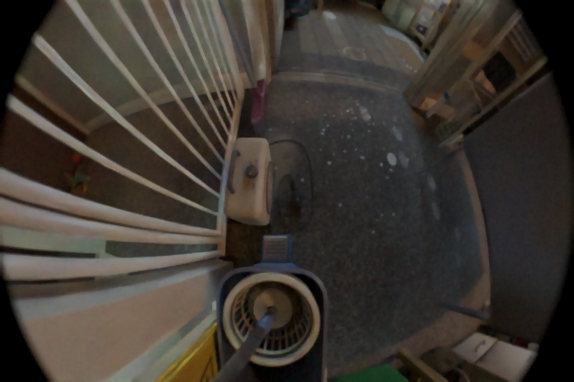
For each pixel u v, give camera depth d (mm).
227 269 491
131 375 427
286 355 274
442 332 429
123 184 639
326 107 735
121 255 540
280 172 643
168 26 382
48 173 428
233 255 560
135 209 603
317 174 640
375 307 499
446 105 679
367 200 611
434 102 688
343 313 499
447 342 406
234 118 649
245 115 723
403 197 614
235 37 368
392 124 719
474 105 377
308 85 779
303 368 374
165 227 253
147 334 134
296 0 1187
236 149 377
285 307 341
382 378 341
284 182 632
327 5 1252
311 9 1174
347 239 573
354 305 506
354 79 807
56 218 61
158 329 157
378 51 936
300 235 579
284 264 458
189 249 562
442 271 516
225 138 689
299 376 349
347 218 594
